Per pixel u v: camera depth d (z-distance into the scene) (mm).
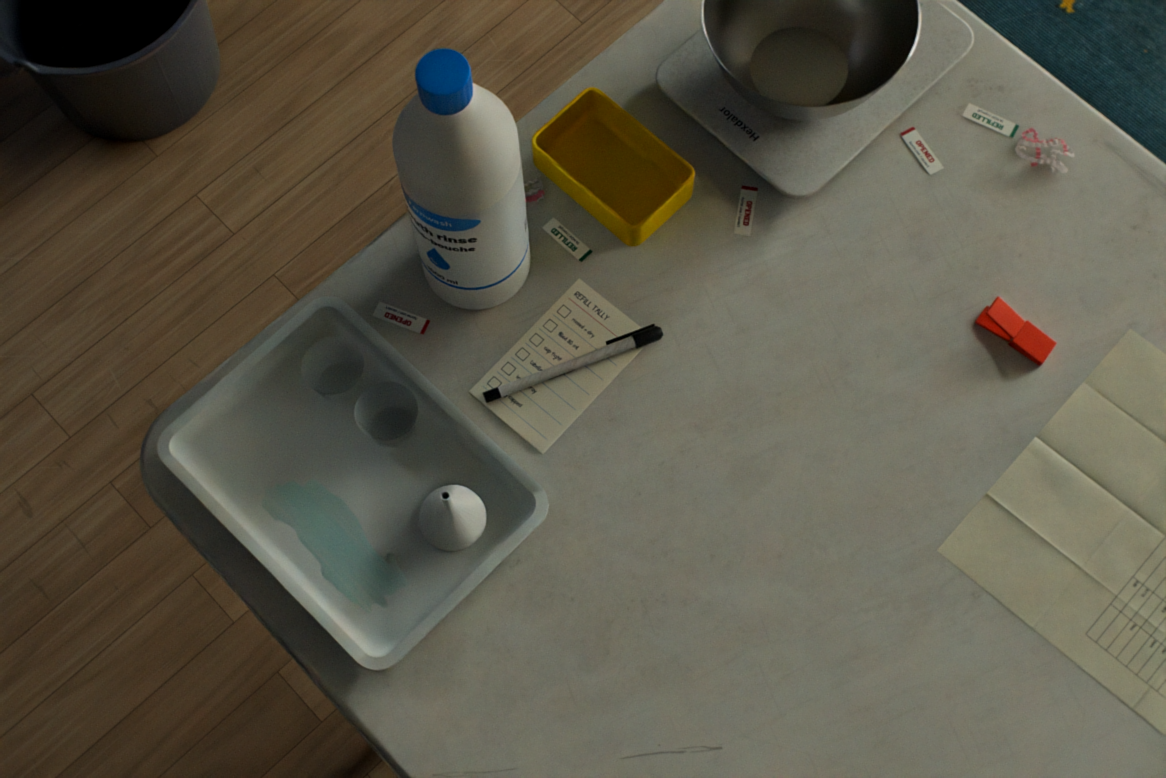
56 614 1866
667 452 1140
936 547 1109
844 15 1232
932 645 1084
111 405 1963
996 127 1233
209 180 2078
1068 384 1152
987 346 1165
